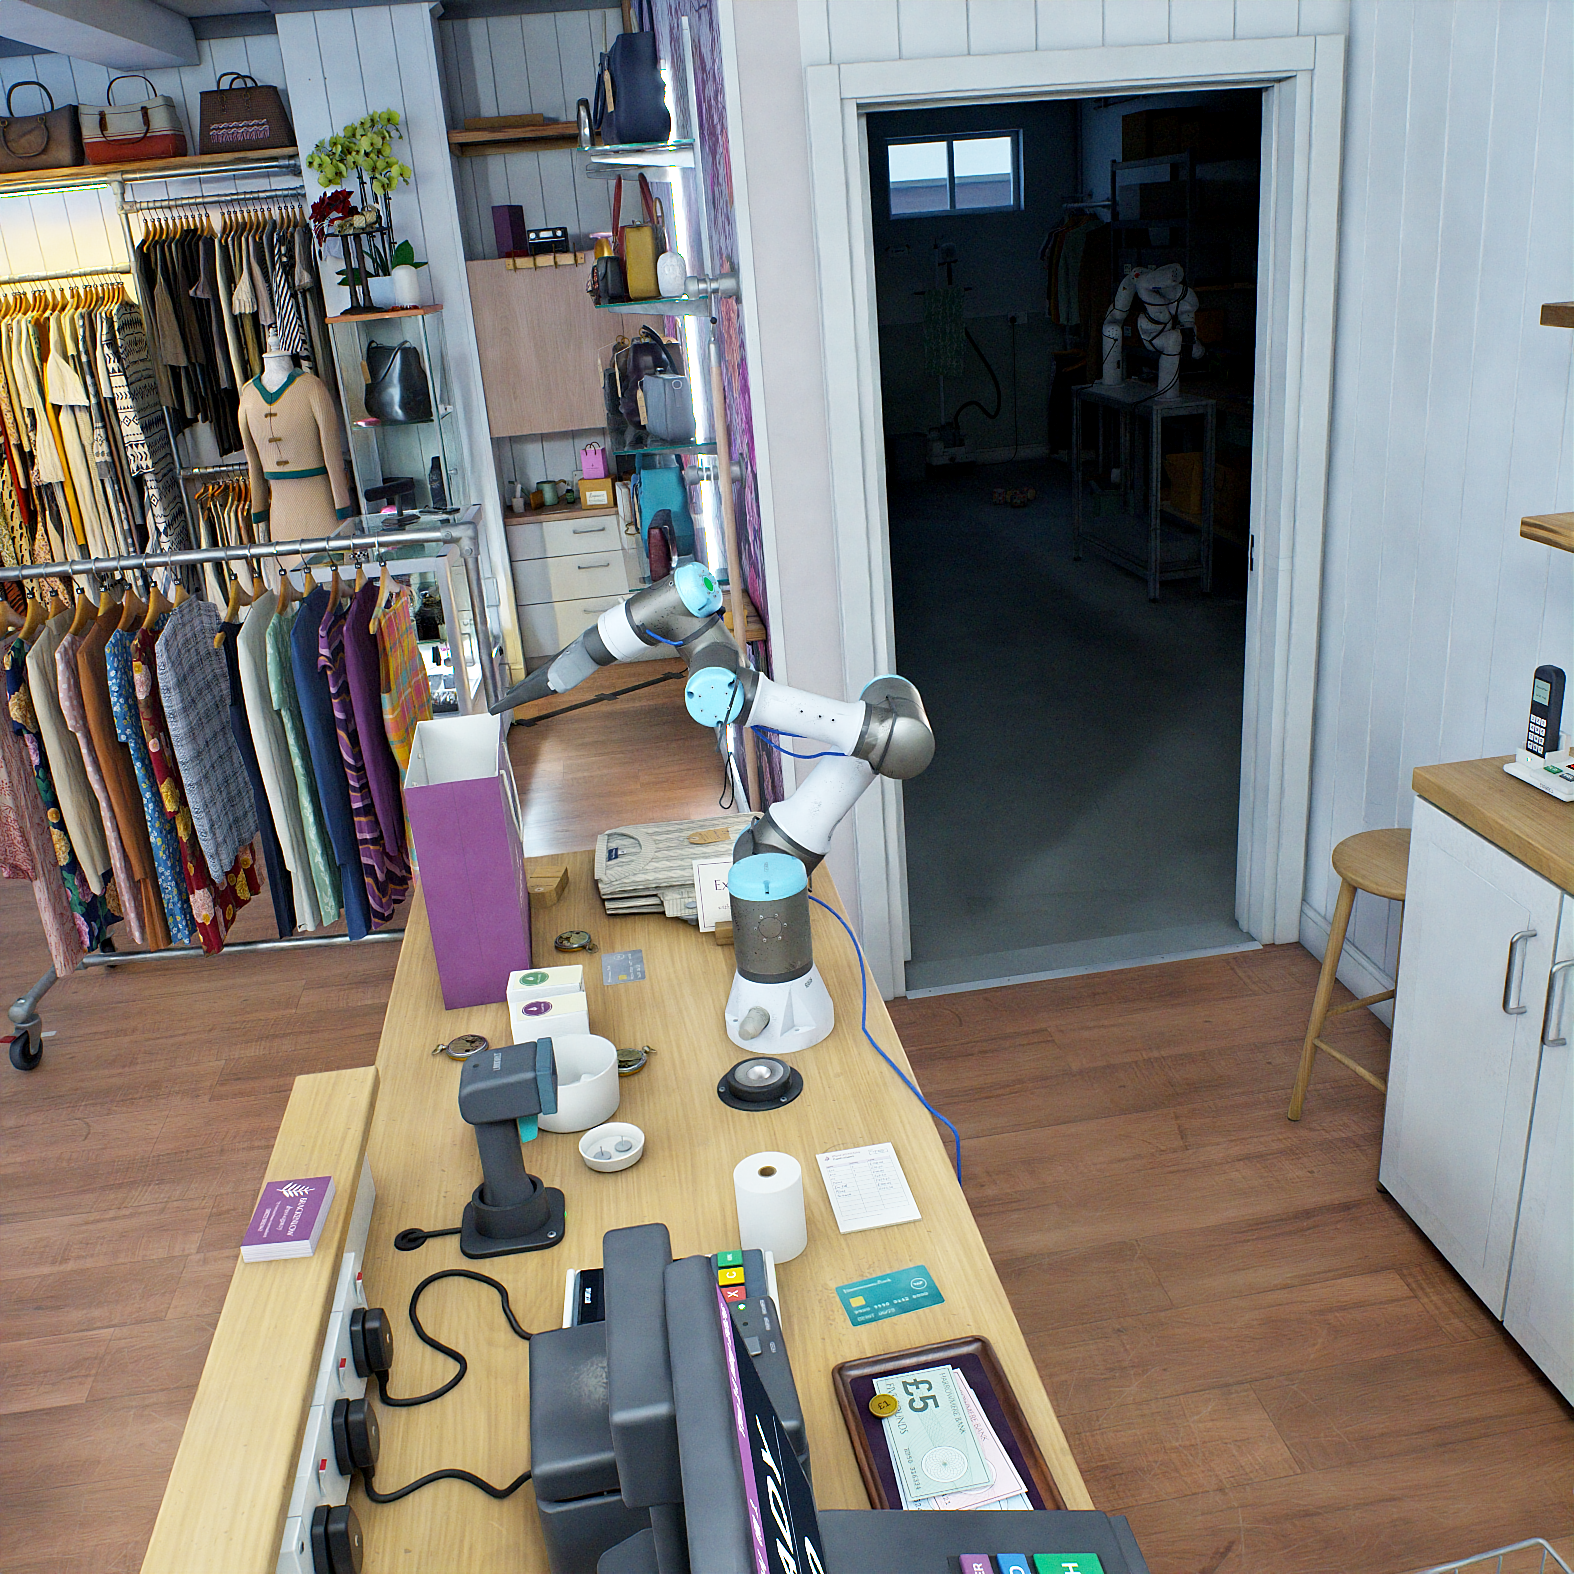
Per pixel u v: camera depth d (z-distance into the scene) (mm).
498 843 1741
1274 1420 2245
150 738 3325
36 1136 3275
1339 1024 3299
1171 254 8051
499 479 6259
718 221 3283
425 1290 1316
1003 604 7038
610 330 5890
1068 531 8493
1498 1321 2398
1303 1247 2612
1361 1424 2222
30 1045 3541
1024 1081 3188
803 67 2811
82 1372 2544
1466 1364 2316
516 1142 1354
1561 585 2497
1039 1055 3281
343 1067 3464
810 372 3020
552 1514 958
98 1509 2250
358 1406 1054
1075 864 4214
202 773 3422
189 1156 3158
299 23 5333
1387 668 3114
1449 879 2282
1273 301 3176
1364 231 2976
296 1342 1052
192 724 3402
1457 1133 2346
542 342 5868
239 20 5686
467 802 1717
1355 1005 2893
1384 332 2953
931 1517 850
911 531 8834
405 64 5434
